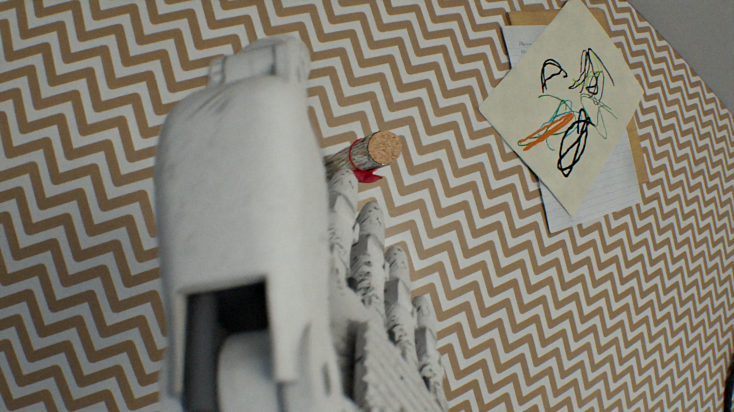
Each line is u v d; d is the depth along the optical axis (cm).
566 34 51.2
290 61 8.0
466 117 45.8
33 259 31.4
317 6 41.0
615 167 52.4
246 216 5.4
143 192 34.8
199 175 5.6
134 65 35.1
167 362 5.2
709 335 58.5
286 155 5.8
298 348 5.1
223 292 5.5
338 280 11.8
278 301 5.2
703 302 58.3
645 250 54.0
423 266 42.9
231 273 5.2
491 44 47.6
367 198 41.4
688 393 56.2
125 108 34.7
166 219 5.6
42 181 32.0
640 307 53.1
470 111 46.0
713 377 58.7
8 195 31.0
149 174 35.0
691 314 57.0
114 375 32.9
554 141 49.0
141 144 35.0
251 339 5.4
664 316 54.8
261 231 5.4
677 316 55.8
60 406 31.1
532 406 46.3
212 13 37.6
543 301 47.6
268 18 39.3
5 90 31.3
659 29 58.2
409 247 42.5
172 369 5.0
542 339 47.2
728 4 48.7
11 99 31.4
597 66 52.6
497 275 45.7
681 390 55.6
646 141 55.6
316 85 40.5
